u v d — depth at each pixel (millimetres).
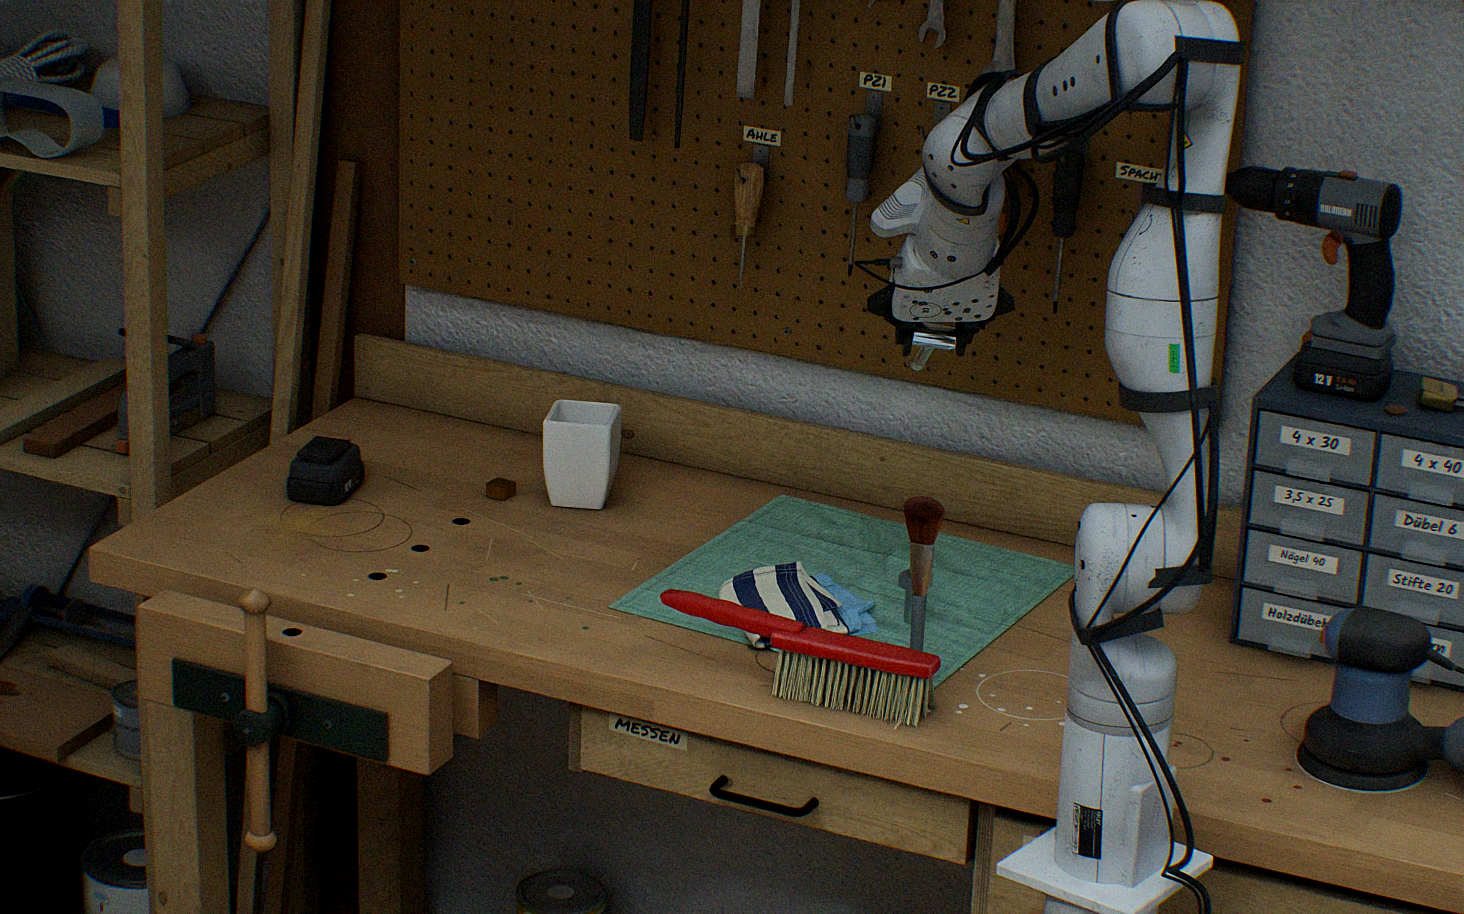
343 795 4050
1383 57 3179
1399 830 2868
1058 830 2816
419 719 3121
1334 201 3100
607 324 3669
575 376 3682
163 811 3496
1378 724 2938
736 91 3426
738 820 3800
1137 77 2602
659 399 3629
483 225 3672
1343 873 2845
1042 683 3137
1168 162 2618
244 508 3481
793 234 3503
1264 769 2976
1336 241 3136
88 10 3854
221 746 3500
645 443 3655
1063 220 3310
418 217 3707
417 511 3490
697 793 3159
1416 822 2883
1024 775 2957
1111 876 2791
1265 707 3101
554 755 3888
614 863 3899
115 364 3925
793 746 3057
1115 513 2708
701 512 3515
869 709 3057
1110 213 3334
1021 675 3153
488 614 3245
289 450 3644
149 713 3461
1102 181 3353
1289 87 3232
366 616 3233
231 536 3407
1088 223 3348
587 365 3698
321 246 3807
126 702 3763
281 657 3173
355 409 3773
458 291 3714
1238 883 2928
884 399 3544
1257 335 3329
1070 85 2697
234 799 4135
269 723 3145
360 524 3451
